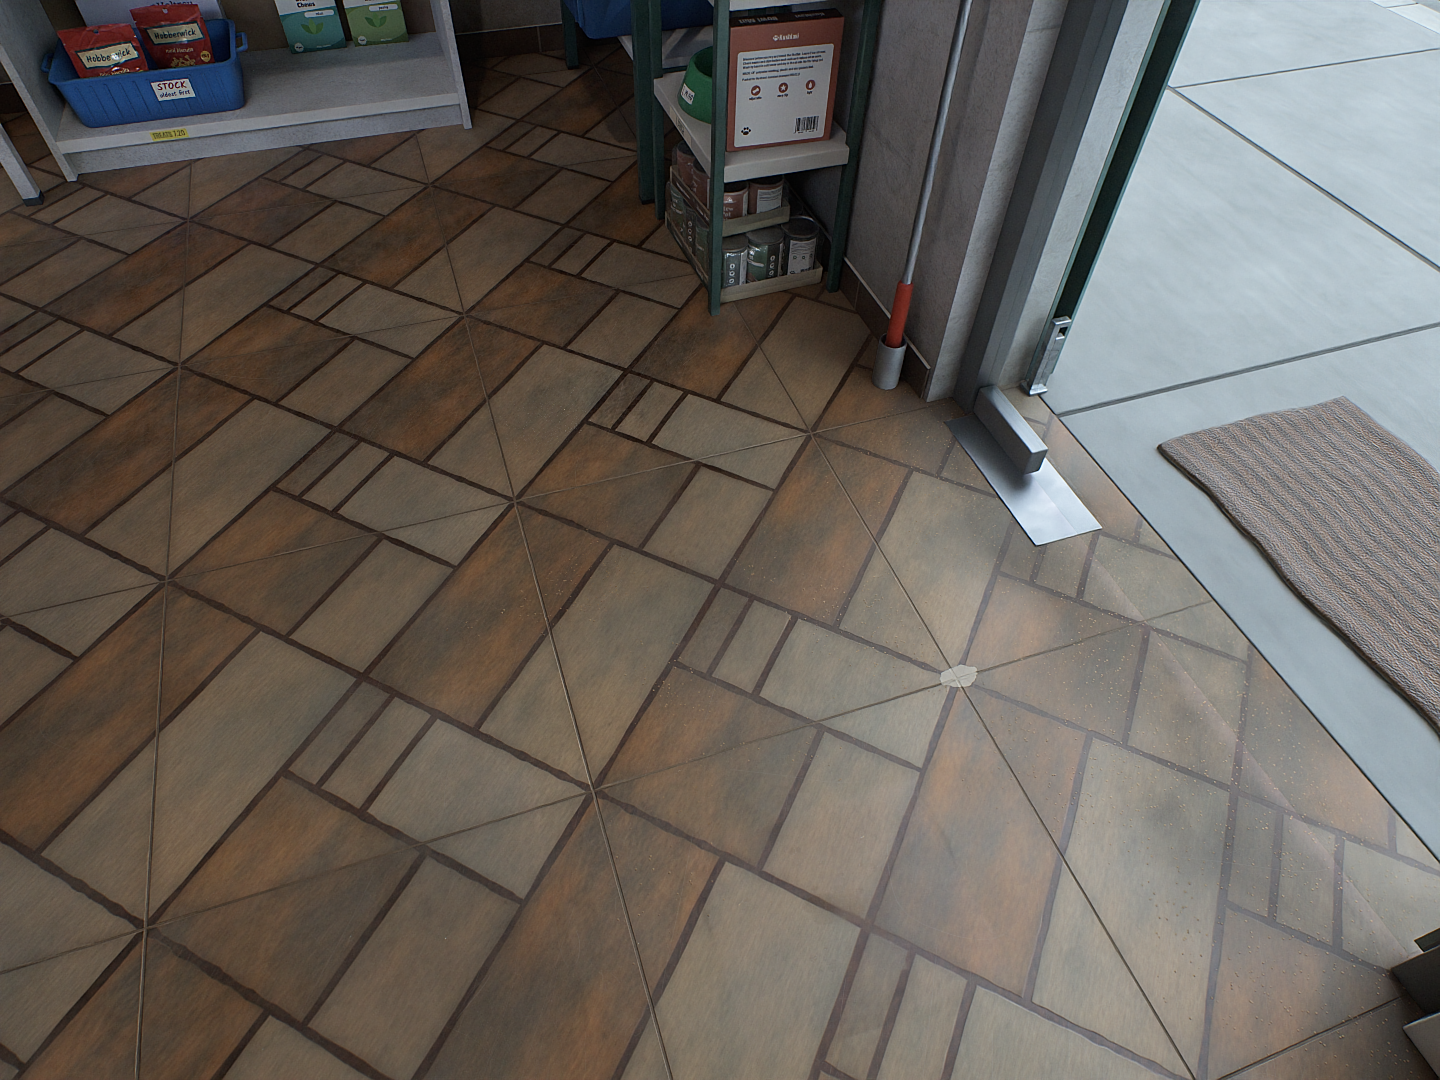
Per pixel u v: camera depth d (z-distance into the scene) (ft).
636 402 5.155
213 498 4.610
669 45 5.996
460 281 5.883
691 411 5.115
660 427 5.024
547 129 7.263
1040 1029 3.106
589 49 8.285
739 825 3.552
